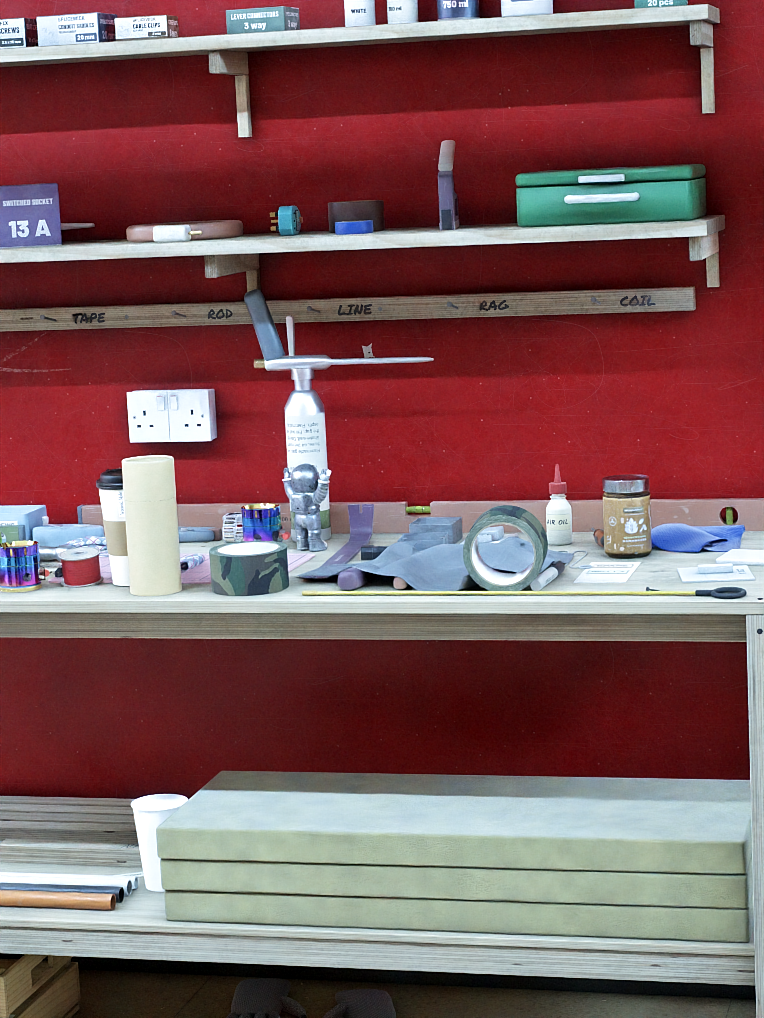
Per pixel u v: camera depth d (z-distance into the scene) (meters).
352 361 3.758
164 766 4.075
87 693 4.089
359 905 3.404
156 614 3.400
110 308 3.931
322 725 3.989
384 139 3.799
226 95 3.853
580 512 3.760
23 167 3.962
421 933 3.378
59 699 4.105
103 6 3.881
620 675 3.844
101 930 3.504
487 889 3.347
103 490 3.450
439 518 3.769
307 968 4.062
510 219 3.768
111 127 3.912
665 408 3.755
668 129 3.683
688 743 3.834
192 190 3.894
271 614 3.355
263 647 3.993
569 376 3.785
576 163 3.727
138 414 3.940
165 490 3.381
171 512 3.393
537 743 3.899
